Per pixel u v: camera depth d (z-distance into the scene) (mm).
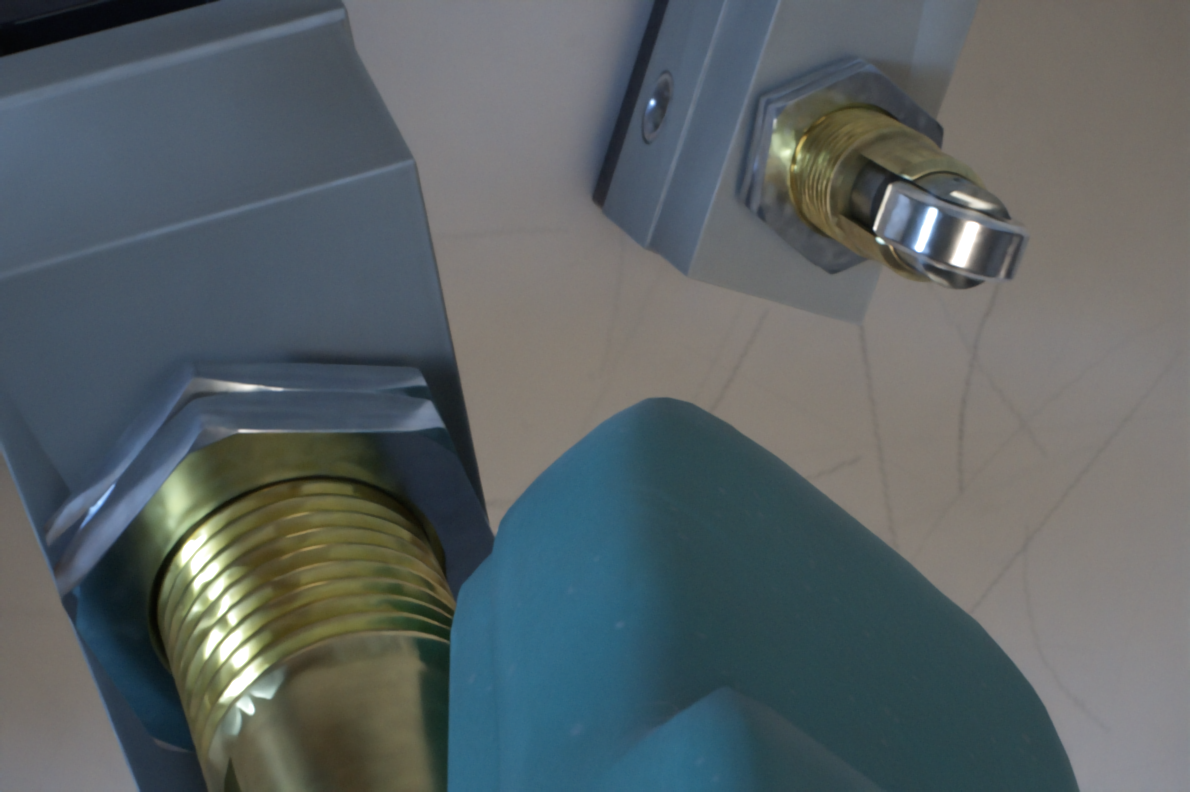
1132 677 321
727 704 69
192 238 96
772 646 82
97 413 100
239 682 91
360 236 98
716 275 232
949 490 299
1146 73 282
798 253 233
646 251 272
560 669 79
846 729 83
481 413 275
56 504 102
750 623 82
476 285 268
